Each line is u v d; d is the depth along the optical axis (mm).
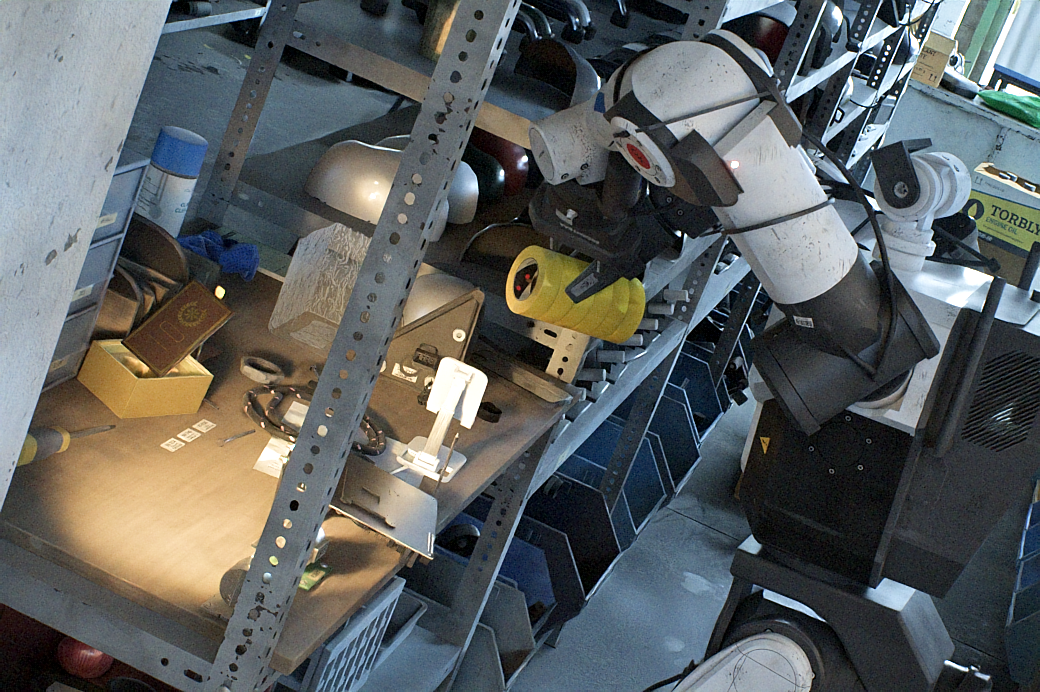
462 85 1979
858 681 2351
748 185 1978
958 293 2260
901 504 2246
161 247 2781
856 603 2324
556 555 4311
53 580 2192
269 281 3218
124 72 1937
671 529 5601
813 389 2083
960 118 9154
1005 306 2265
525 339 4008
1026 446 2207
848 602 2326
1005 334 2196
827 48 4787
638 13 4607
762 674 2343
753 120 1984
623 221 2380
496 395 3121
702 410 5744
